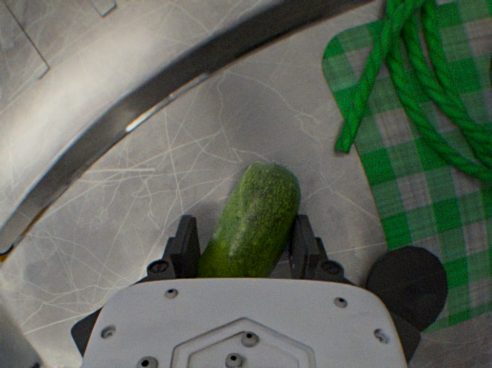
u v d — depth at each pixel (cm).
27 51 10.1
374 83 9.9
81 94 12.1
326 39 9.1
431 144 10.7
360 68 9.6
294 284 8.5
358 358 7.0
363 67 9.5
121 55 10.7
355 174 13.2
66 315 21.1
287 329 7.5
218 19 9.2
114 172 15.0
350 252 15.8
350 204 14.2
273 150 13.3
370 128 11.5
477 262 14.0
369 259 15.8
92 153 16.9
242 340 7.3
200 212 15.9
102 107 12.6
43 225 17.3
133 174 15.0
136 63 11.0
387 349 7.1
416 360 18.8
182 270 12.4
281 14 9.3
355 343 7.2
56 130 13.5
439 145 10.4
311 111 11.7
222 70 11.1
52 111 12.7
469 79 8.2
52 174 16.1
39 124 13.2
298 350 7.1
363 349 7.1
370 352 7.1
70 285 19.6
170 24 9.5
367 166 12.7
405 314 16.0
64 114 12.9
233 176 14.5
